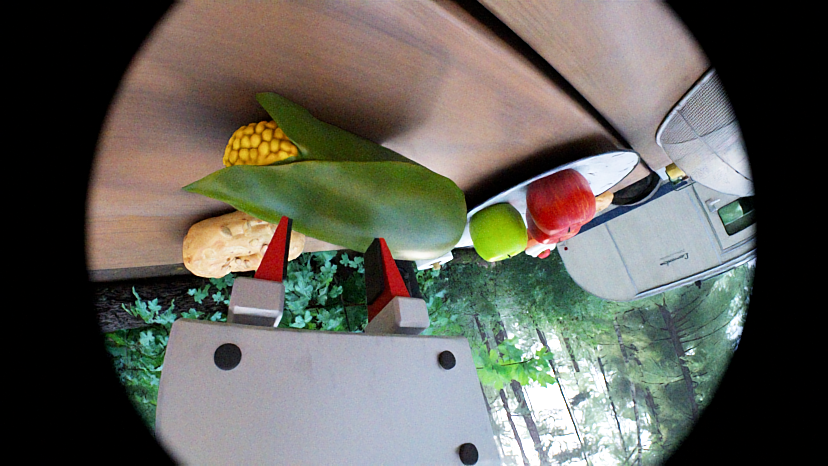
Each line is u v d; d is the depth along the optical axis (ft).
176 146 0.410
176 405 0.169
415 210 0.483
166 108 0.343
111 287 6.952
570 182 1.008
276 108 0.365
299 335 0.248
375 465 0.213
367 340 0.279
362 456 0.213
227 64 0.325
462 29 0.391
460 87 0.507
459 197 0.570
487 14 0.469
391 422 0.242
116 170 0.394
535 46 0.464
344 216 0.435
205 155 0.454
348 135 0.459
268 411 0.200
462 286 26.228
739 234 7.463
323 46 0.351
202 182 0.335
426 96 0.503
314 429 0.208
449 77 0.476
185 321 0.205
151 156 0.406
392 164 0.464
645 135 1.032
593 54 0.515
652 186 9.404
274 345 0.232
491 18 0.474
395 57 0.405
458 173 0.849
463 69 0.467
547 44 0.462
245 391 0.200
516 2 0.369
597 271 10.882
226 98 0.370
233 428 0.181
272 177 0.380
